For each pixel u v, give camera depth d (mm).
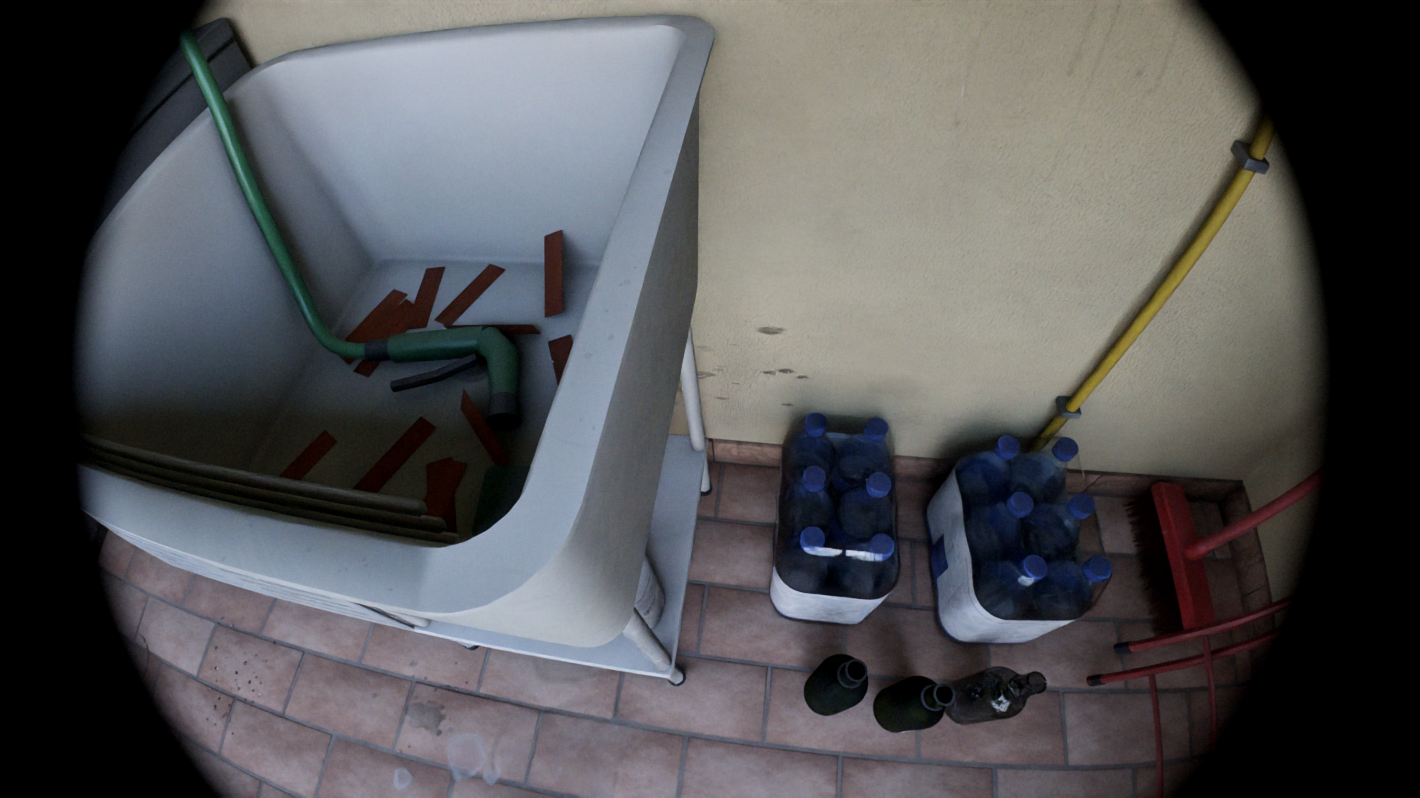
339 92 509
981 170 538
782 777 816
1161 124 458
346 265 630
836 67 478
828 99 505
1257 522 716
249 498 277
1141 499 965
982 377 809
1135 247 576
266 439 530
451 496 484
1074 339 713
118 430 377
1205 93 420
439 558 190
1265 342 648
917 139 523
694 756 842
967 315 710
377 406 549
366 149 560
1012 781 779
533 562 187
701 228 655
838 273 683
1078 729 809
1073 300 658
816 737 845
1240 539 915
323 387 569
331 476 505
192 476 281
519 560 188
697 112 457
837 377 861
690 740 856
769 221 633
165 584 1041
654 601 725
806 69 484
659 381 424
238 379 497
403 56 475
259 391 522
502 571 186
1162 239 560
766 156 565
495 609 246
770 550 1027
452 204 607
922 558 998
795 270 690
